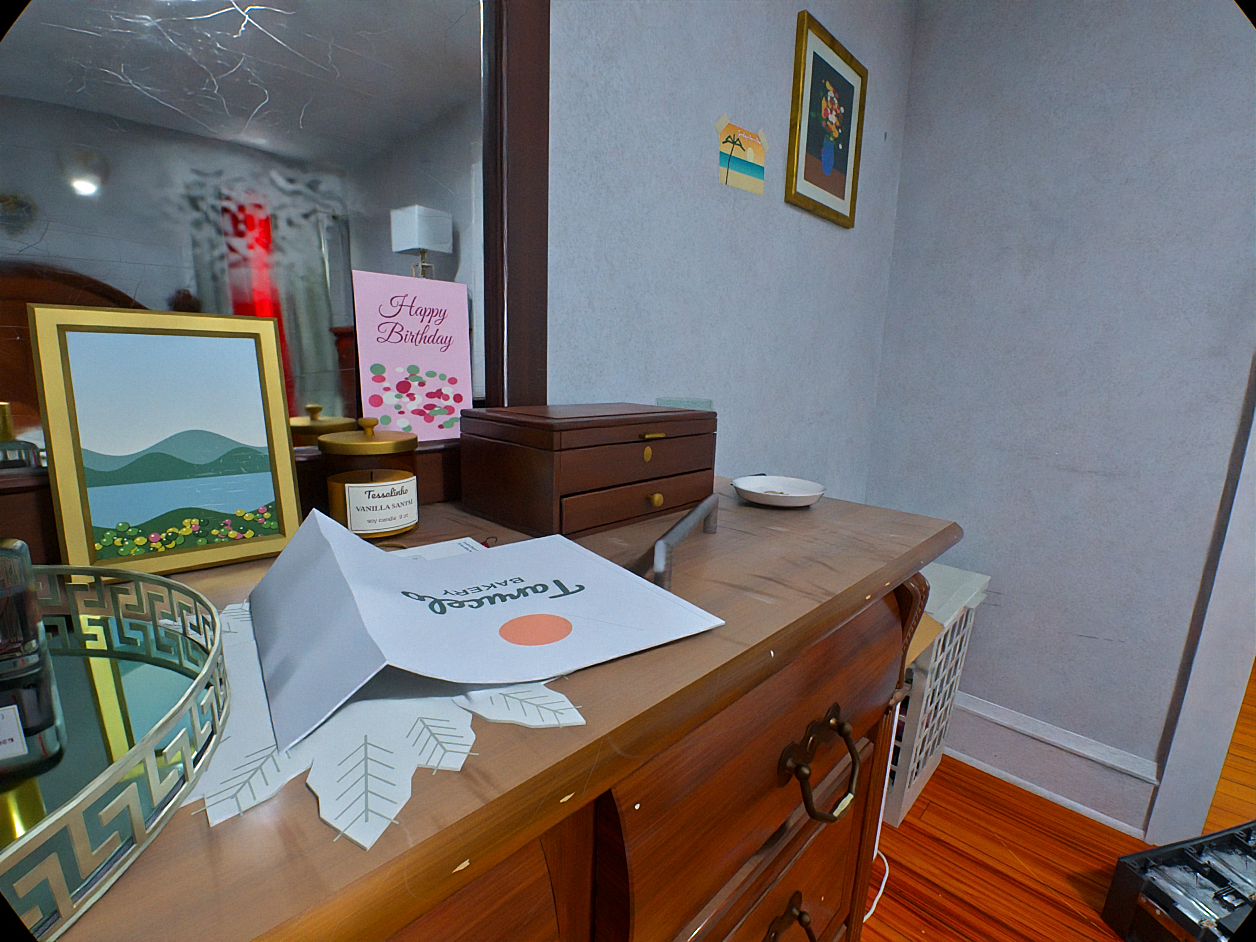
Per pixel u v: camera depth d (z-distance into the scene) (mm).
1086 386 1322
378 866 185
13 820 182
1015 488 1449
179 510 424
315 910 170
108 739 227
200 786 214
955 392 1521
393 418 606
